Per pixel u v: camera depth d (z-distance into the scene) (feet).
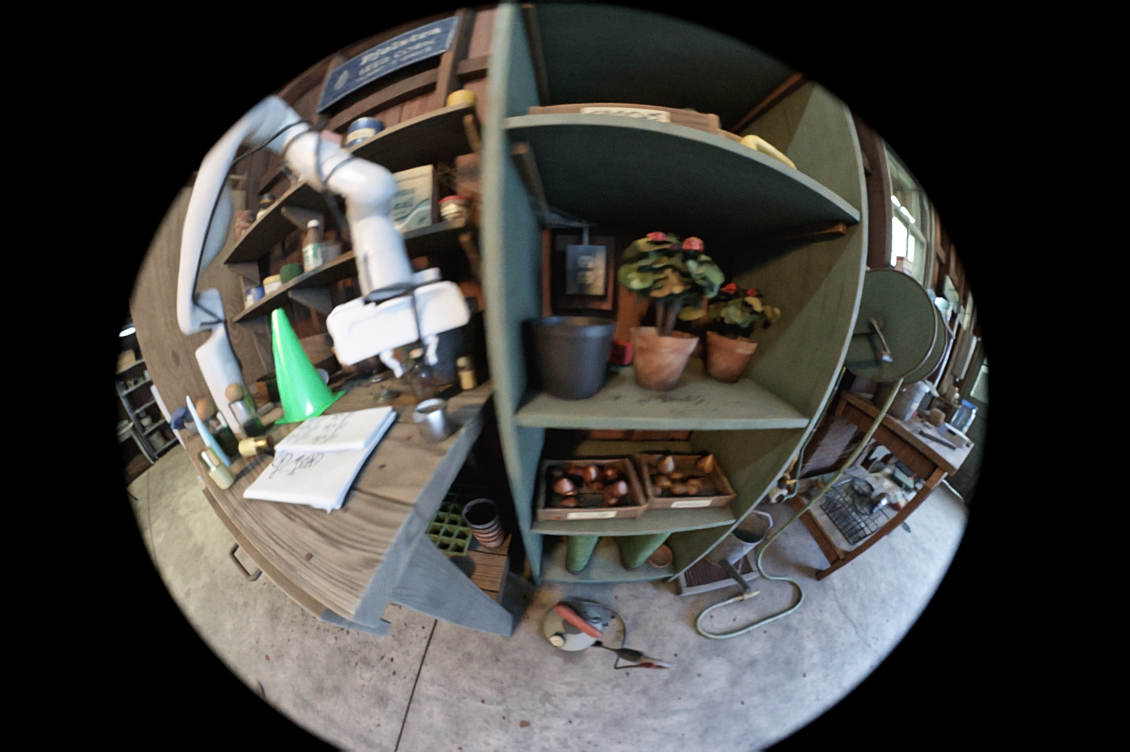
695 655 1.163
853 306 0.478
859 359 0.953
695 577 2.042
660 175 0.623
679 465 1.898
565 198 0.994
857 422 1.530
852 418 1.621
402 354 1.280
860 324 0.861
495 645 1.498
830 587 1.138
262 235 0.935
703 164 0.456
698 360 1.770
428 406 0.875
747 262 1.199
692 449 2.174
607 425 0.920
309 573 0.275
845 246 0.405
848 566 1.226
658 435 2.692
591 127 0.373
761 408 0.949
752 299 0.958
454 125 0.684
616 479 1.833
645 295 1.167
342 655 0.847
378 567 0.361
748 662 0.837
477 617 0.936
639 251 0.871
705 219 0.993
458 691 0.903
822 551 1.559
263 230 0.871
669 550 2.191
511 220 0.665
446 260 1.712
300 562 0.289
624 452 2.196
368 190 0.501
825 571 1.311
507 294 0.738
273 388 1.197
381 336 0.836
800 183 0.303
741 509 1.289
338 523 0.440
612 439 2.766
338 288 1.959
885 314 0.608
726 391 1.153
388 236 0.675
